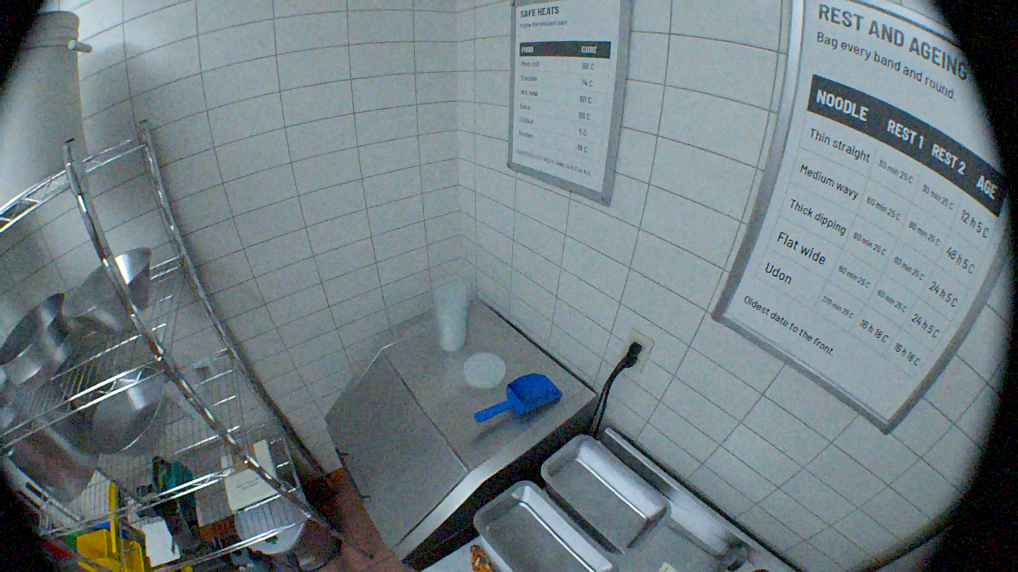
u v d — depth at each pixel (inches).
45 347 10.21
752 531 22.52
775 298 18.19
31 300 13.24
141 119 18.24
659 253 25.60
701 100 18.12
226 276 31.28
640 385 31.75
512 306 46.32
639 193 25.22
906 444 9.47
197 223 26.78
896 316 10.56
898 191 9.09
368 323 47.58
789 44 11.37
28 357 8.39
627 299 29.96
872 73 7.96
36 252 13.00
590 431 41.23
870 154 10.04
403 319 51.53
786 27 11.16
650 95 21.02
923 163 7.10
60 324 12.24
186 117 21.53
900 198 9.08
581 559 23.64
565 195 31.83
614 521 26.63
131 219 21.26
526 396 33.97
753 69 14.27
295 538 35.33
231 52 21.44
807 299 16.12
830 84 10.55
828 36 9.21
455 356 38.82
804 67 11.44
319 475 54.93
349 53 29.06
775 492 20.13
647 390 31.13
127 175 19.37
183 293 28.23
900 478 9.39
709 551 21.82
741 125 16.60
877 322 11.84
